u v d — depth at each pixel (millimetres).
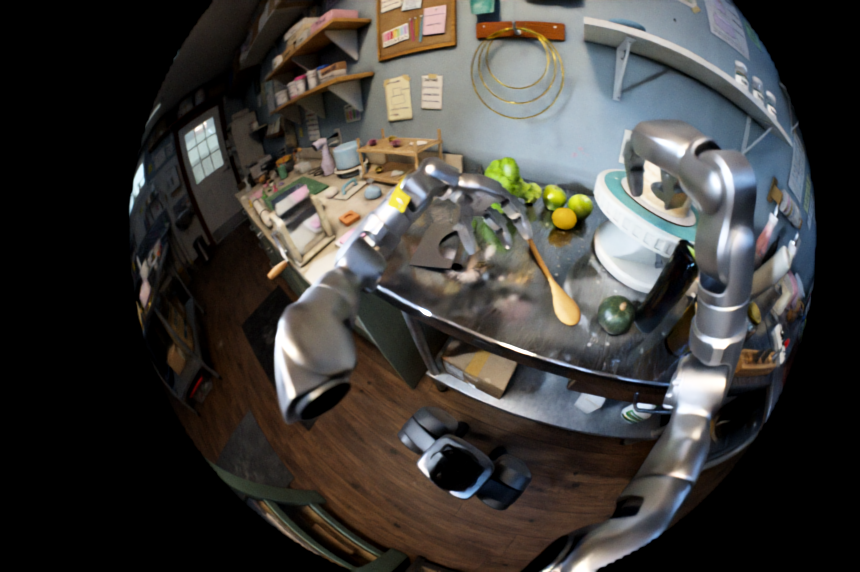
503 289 415
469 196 383
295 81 818
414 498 519
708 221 103
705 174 93
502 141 781
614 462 573
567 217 521
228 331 990
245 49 752
